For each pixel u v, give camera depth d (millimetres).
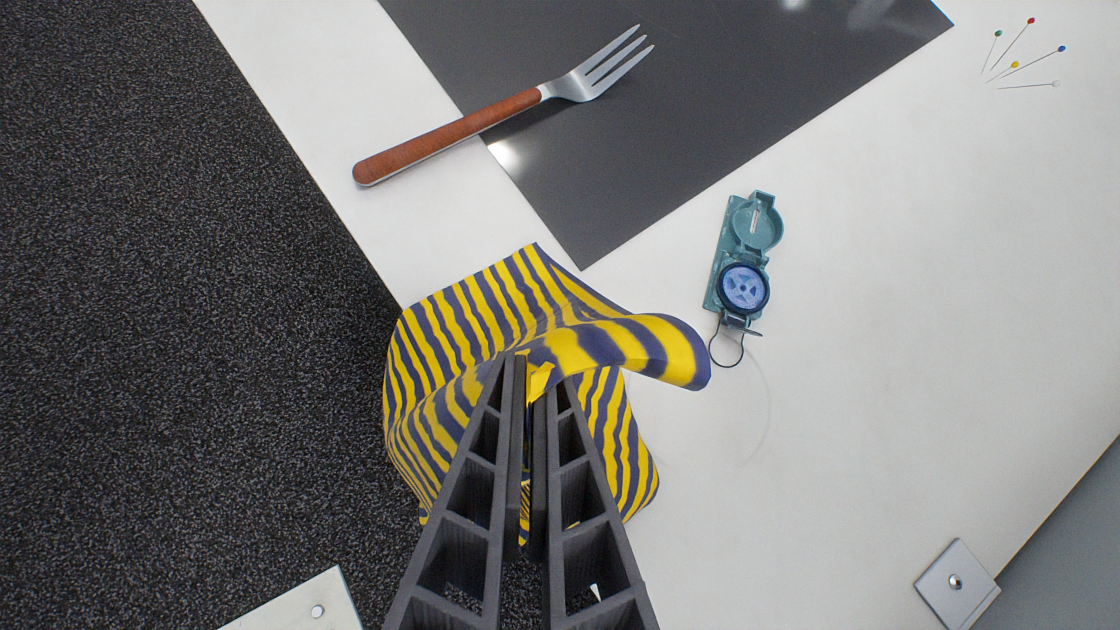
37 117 1039
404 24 337
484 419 81
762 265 319
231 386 954
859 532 289
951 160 369
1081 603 254
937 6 408
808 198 344
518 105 315
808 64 373
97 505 877
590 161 328
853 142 361
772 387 306
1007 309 342
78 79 1072
